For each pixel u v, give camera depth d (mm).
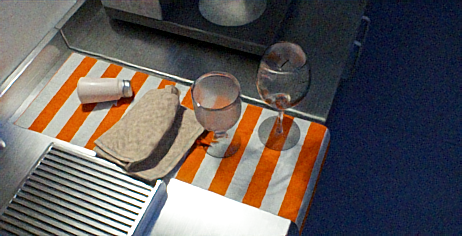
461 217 1704
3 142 897
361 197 1771
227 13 1043
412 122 1972
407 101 2041
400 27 2326
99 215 770
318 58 1007
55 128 923
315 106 928
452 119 1971
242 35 998
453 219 1701
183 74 997
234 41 996
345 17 1083
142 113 879
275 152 865
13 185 849
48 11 997
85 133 912
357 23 1068
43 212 774
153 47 1052
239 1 1066
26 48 965
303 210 810
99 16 1126
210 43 1051
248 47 993
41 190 801
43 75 1008
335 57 1007
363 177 1823
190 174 845
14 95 940
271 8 1047
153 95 902
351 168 1850
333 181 1819
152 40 1066
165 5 1028
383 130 1954
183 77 992
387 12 2398
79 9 1061
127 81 941
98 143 869
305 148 866
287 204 798
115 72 1009
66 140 904
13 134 920
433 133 1933
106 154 850
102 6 1144
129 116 890
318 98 940
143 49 1049
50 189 804
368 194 1778
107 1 1056
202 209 803
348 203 1759
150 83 984
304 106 929
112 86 927
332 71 982
